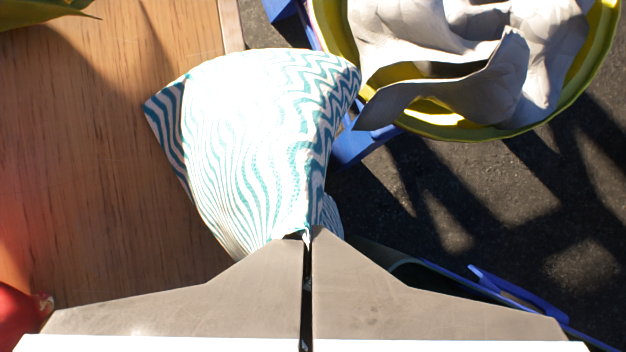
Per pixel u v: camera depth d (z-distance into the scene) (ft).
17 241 1.012
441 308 0.274
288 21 3.079
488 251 3.226
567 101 1.855
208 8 1.040
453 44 1.609
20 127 1.008
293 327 0.254
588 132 3.278
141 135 1.031
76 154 1.020
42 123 1.012
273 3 2.837
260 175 0.524
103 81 1.022
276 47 3.074
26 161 1.011
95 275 1.027
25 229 1.013
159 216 1.038
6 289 0.912
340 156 2.808
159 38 1.032
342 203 3.130
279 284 0.303
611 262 3.309
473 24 1.785
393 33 1.679
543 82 1.773
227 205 0.671
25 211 1.012
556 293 3.276
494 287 1.923
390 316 0.263
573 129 3.267
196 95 0.888
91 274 1.027
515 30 1.368
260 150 0.555
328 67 0.925
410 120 1.801
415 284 3.170
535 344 0.235
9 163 1.007
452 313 0.268
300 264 0.338
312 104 0.679
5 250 1.010
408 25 1.621
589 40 1.883
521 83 1.564
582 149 3.276
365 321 0.259
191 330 0.251
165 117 0.971
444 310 0.272
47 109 1.013
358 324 0.257
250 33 3.058
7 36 1.003
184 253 1.044
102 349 0.226
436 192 3.186
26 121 1.009
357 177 3.136
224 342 0.232
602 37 1.865
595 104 3.279
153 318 0.258
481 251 3.222
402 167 3.162
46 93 1.012
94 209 1.025
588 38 1.889
